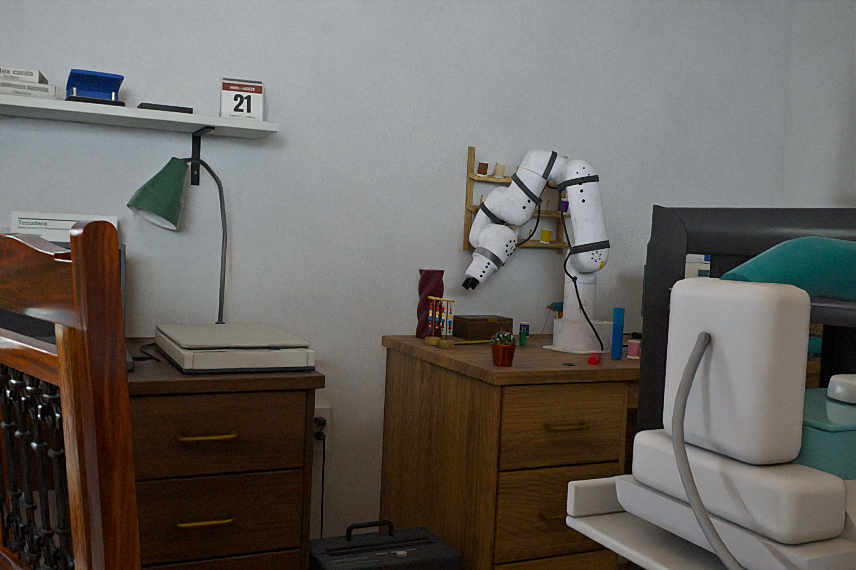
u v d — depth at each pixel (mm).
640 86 2615
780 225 884
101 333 707
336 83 2191
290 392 1586
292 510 1604
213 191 2074
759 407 340
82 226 695
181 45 2018
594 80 2539
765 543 333
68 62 1915
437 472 1996
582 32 2509
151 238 2018
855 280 381
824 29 2758
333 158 2201
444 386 1972
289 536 1604
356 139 2225
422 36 2287
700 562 386
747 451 344
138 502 1480
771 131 2865
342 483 2272
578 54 2508
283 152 2143
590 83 2533
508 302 2460
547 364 1884
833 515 333
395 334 2311
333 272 2222
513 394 1777
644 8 2601
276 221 2147
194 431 1514
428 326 2250
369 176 2248
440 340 2092
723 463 356
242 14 2076
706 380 363
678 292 380
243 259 2117
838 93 2706
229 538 1554
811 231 861
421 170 2312
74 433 762
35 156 1898
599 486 445
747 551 343
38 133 1898
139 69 1981
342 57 2193
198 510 1526
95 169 1954
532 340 2339
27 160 1892
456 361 1895
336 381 2245
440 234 2350
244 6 2076
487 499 1782
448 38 2321
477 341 2177
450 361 1921
